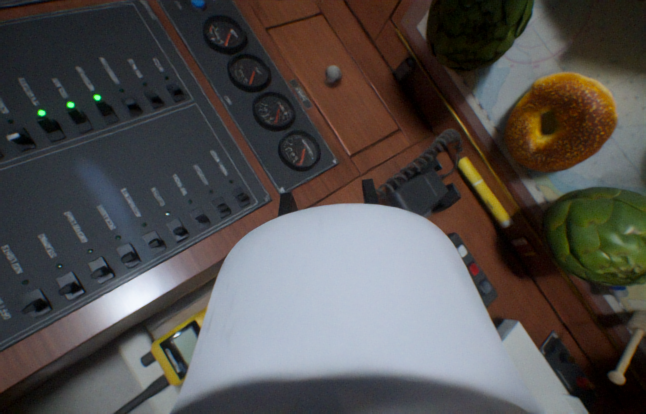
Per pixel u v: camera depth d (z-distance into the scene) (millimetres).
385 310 51
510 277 429
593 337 412
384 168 406
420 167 374
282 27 413
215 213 314
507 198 409
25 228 259
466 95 383
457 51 270
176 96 331
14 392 281
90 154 290
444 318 51
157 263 284
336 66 396
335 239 64
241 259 71
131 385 445
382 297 52
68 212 272
